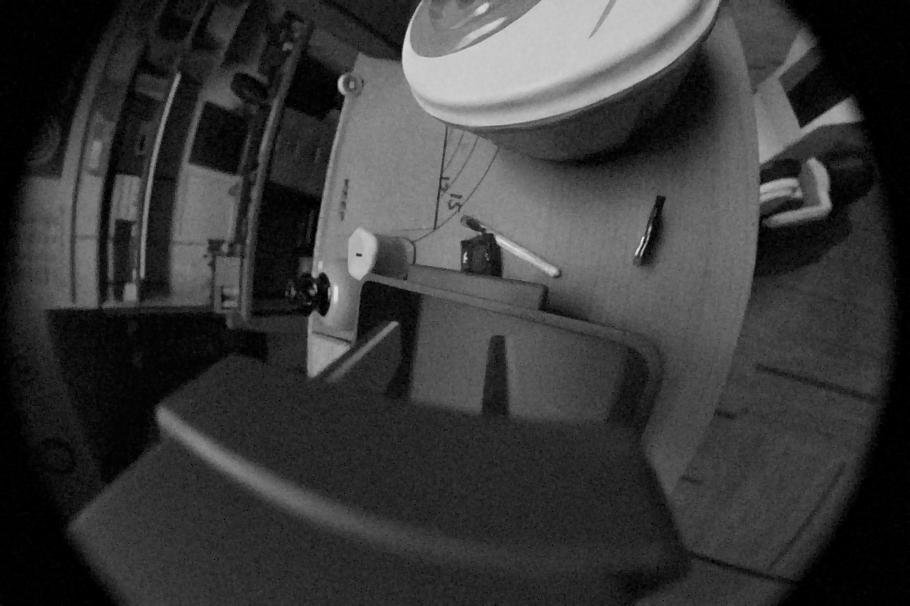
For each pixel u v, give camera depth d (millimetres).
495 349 90
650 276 188
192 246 1370
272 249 1874
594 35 81
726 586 431
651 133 175
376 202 417
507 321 271
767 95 158
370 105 444
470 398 302
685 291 169
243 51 1170
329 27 322
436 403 336
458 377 313
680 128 158
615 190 202
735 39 101
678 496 681
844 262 330
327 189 553
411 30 161
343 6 245
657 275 184
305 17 309
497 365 79
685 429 163
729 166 136
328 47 1195
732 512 523
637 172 188
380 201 410
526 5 98
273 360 3789
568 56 90
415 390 362
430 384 343
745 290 137
